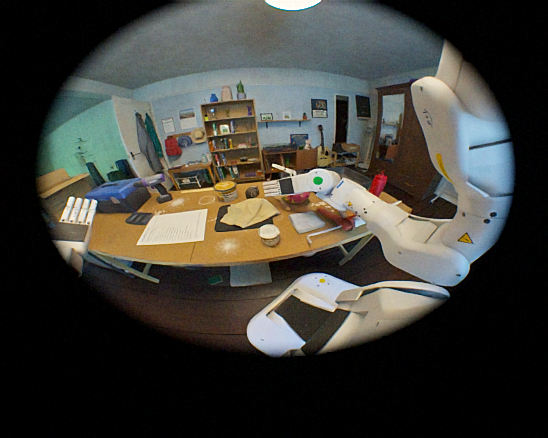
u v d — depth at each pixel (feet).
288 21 1.729
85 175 1.254
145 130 4.523
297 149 7.175
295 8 0.788
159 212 1.644
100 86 2.152
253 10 1.204
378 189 1.436
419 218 0.572
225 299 1.558
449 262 0.176
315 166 7.490
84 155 4.663
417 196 4.076
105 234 0.941
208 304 1.366
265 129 7.212
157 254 0.899
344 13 1.100
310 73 5.867
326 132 7.984
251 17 1.492
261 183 2.582
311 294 1.124
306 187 1.200
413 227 0.504
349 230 1.238
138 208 1.655
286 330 0.529
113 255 0.714
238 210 1.626
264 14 1.398
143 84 4.102
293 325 0.432
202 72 4.840
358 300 0.324
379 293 0.226
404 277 1.453
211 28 1.727
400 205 1.470
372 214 0.740
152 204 1.855
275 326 0.647
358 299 0.335
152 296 1.178
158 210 1.696
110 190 1.340
